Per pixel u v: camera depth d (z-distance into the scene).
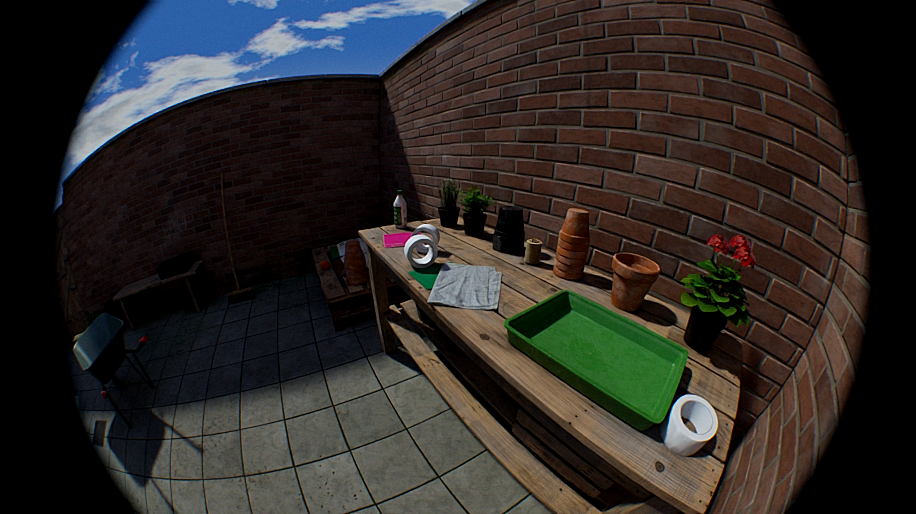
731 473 0.259
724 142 0.395
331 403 1.169
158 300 1.452
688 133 0.487
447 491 0.790
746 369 0.404
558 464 0.610
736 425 0.393
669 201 0.609
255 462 0.699
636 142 0.647
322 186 2.408
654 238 0.685
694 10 0.235
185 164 1.363
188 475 0.397
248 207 1.991
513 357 0.497
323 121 2.141
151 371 0.815
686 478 0.183
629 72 0.564
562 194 0.958
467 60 1.174
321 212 2.501
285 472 0.718
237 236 2.003
